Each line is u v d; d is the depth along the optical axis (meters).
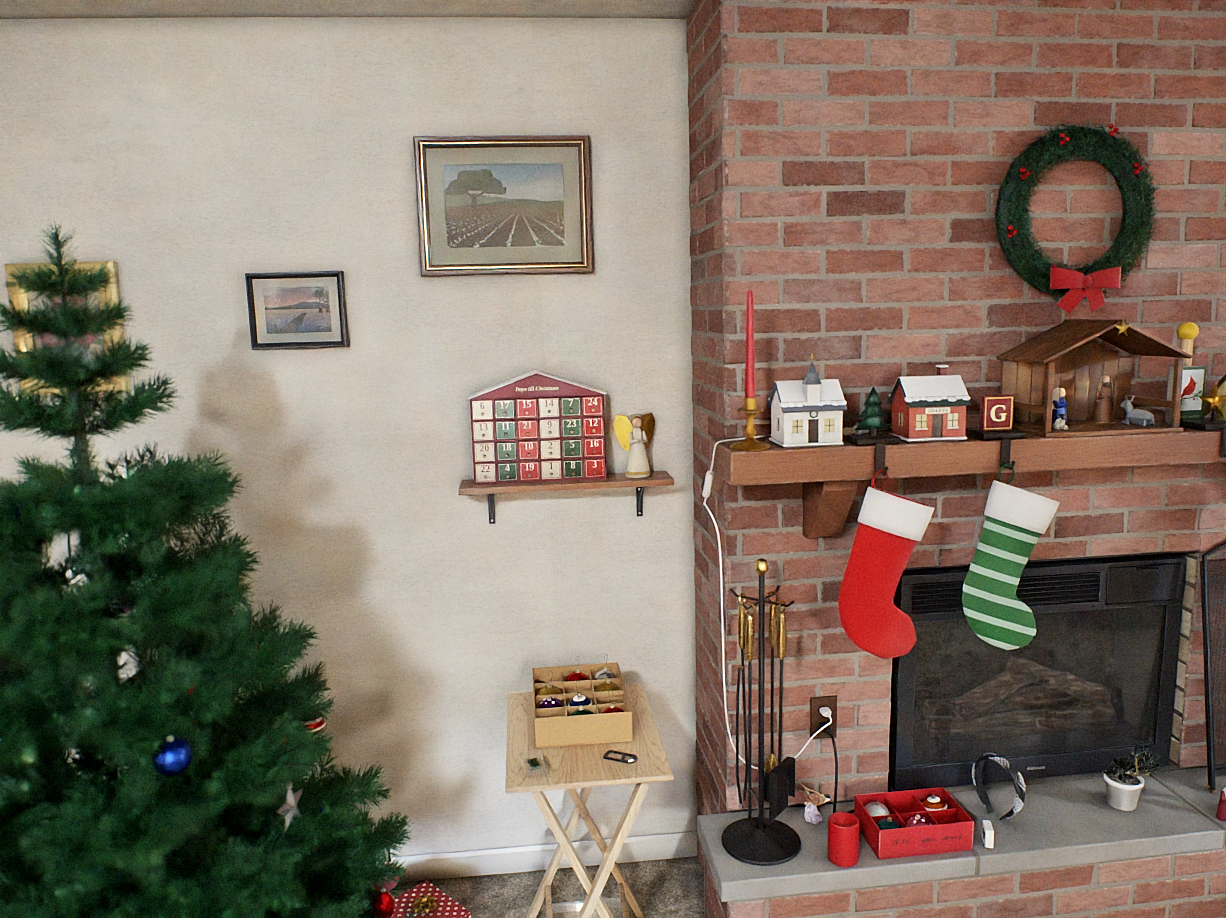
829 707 2.231
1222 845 2.110
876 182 2.044
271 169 2.287
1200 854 2.129
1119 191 2.112
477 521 2.492
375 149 2.307
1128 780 2.209
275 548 2.442
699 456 2.440
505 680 2.574
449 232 2.349
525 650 2.567
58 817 1.312
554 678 2.374
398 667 2.533
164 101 2.233
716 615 2.300
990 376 2.148
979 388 2.151
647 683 2.624
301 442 2.404
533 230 2.372
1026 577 2.262
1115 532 2.252
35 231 2.247
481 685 2.569
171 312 2.315
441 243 2.350
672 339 2.471
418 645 2.529
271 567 2.449
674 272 2.442
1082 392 2.154
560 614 2.561
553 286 2.413
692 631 2.613
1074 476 2.214
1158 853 2.088
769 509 2.140
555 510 2.511
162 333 2.321
